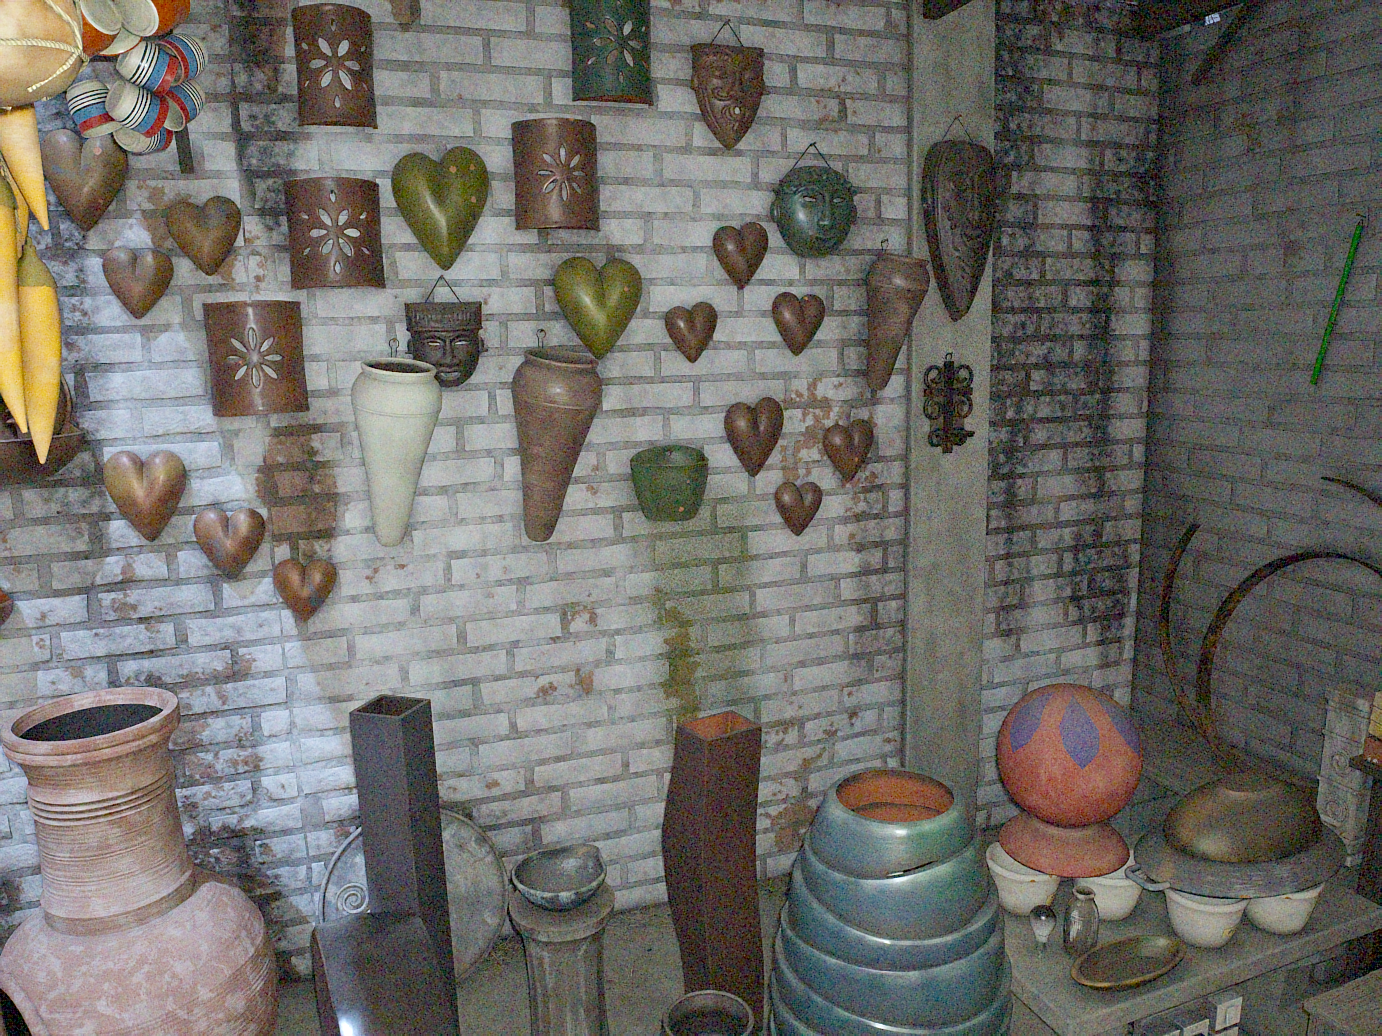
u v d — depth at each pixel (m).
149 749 2.063
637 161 2.781
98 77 2.294
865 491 3.209
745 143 2.883
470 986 2.787
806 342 3.007
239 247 2.468
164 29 1.459
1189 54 3.226
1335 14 2.727
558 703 2.960
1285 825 2.207
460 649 2.832
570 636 2.939
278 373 2.464
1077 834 2.323
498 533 2.813
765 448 2.999
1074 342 3.405
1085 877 2.260
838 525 3.191
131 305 2.370
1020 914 2.337
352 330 2.593
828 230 2.914
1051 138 3.245
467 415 2.732
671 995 2.734
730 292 2.939
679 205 2.844
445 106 2.585
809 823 3.338
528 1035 2.579
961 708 3.442
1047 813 2.276
